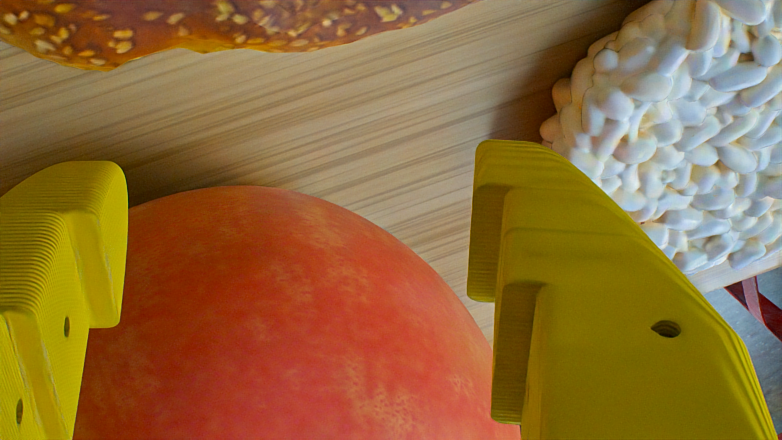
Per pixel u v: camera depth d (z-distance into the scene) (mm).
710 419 67
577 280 76
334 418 162
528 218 81
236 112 202
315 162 215
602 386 69
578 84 214
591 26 214
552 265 77
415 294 181
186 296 166
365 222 192
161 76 193
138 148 201
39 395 79
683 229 237
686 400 68
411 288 181
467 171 228
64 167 88
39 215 81
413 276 184
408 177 225
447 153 224
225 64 195
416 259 192
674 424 67
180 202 187
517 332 79
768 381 2026
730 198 235
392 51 204
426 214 232
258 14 163
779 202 243
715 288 278
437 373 174
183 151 204
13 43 161
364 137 215
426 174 225
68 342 83
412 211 231
